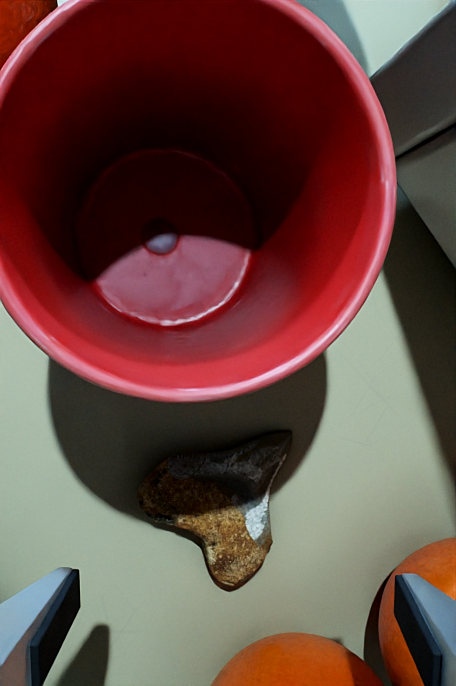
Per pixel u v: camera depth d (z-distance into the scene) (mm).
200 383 149
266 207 223
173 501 227
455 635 124
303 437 251
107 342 168
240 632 248
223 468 234
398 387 258
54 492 233
